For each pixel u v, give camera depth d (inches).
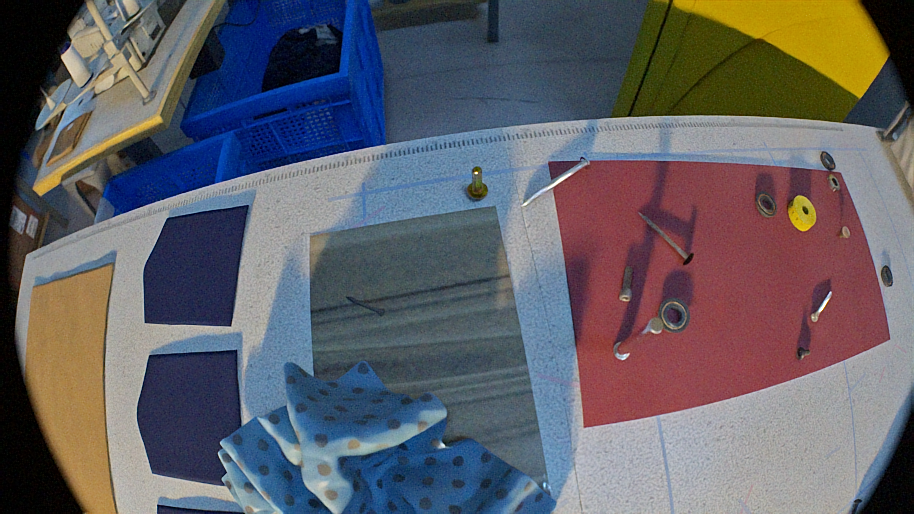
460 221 16.65
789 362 13.65
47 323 14.88
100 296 15.52
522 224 16.58
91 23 20.16
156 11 26.59
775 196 16.87
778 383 13.35
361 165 17.94
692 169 17.44
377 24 70.17
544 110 59.62
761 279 15.20
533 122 58.67
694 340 14.35
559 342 14.69
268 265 16.15
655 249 15.89
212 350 14.70
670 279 15.37
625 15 70.92
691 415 13.33
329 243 16.42
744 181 17.20
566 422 13.55
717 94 35.85
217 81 39.20
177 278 15.86
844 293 14.66
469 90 61.56
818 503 10.84
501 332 14.86
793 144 18.45
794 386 13.31
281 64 42.66
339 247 16.34
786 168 17.59
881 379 12.67
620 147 18.06
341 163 18.04
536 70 63.29
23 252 41.01
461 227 16.54
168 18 29.18
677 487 12.26
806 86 26.88
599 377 14.02
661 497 12.16
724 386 13.55
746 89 32.70
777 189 17.04
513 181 17.38
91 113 24.56
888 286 14.42
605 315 14.91
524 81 62.22
